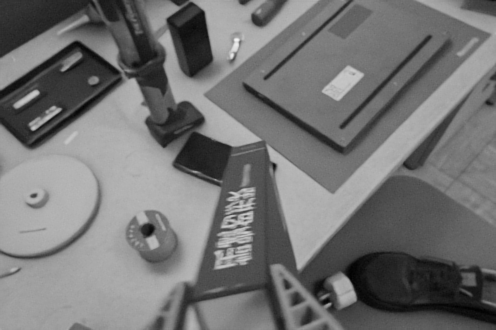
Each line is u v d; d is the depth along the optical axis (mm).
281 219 256
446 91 717
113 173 681
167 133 669
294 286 116
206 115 728
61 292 589
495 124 1542
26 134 730
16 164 702
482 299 786
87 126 733
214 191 651
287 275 124
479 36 770
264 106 727
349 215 617
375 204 929
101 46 830
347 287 768
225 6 866
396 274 792
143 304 572
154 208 644
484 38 767
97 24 862
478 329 791
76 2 940
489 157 1477
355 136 660
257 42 809
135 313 567
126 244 617
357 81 715
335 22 790
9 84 768
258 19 812
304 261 586
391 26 773
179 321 109
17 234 615
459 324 798
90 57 814
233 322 128
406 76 712
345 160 661
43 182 655
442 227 888
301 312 103
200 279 132
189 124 694
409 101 710
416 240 879
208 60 775
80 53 821
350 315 812
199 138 690
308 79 725
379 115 700
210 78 771
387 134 680
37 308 581
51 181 655
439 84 723
